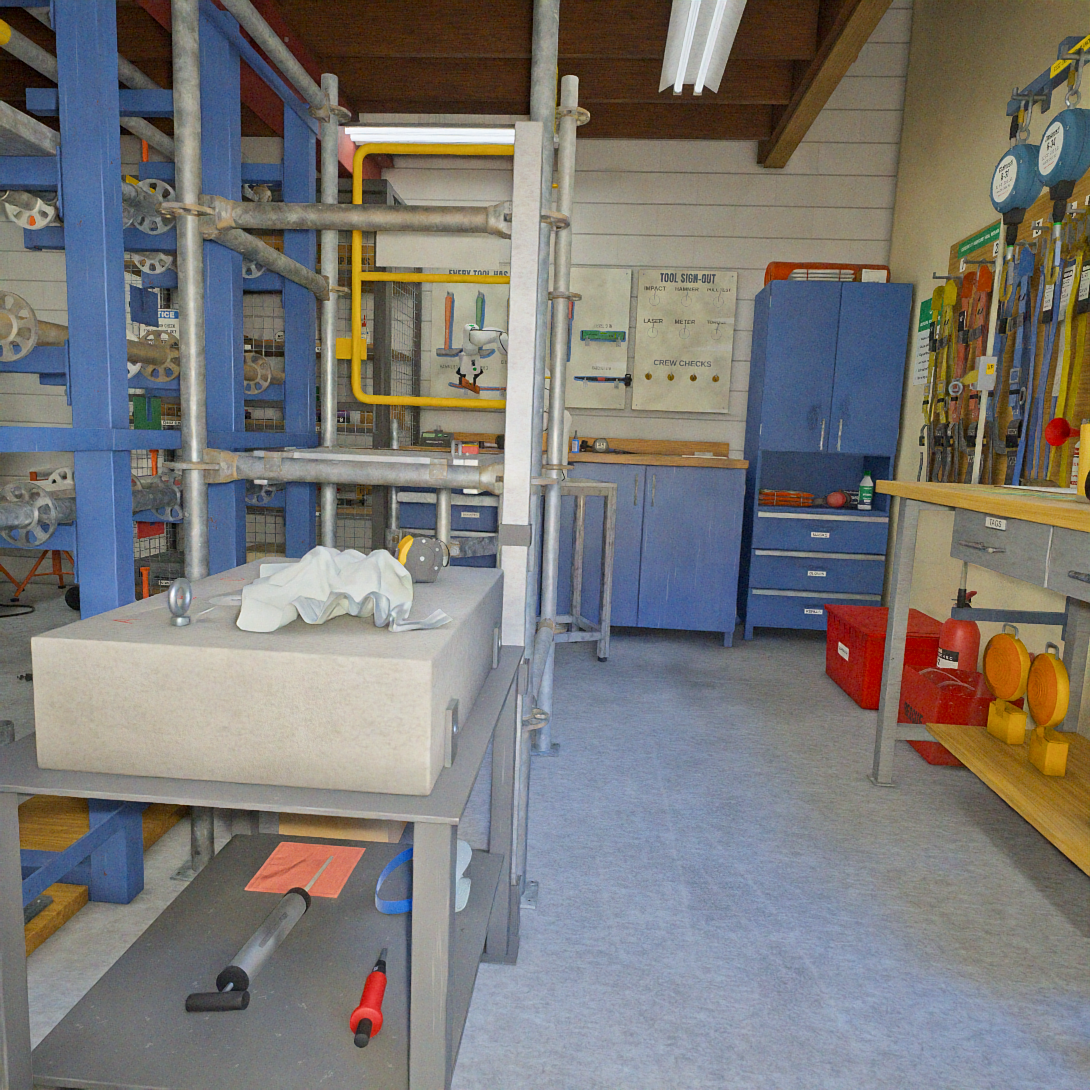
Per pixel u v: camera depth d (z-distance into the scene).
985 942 1.608
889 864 1.897
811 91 3.216
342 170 3.535
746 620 3.997
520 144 1.371
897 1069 1.268
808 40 2.956
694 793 2.241
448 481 1.582
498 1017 1.347
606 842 1.948
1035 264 2.660
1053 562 1.498
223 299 1.939
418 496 2.712
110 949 1.481
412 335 4.368
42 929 1.487
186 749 0.852
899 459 3.846
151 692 0.846
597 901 1.697
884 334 3.764
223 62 1.864
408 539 1.238
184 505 1.632
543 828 2.006
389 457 1.641
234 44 1.870
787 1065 1.267
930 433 3.384
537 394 1.547
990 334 2.295
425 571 1.236
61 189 1.434
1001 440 2.830
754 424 4.027
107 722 0.854
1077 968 1.537
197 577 1.650
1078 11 2.514
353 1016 1.007
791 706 3.029
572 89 2.224
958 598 2.404
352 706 0.831
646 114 3.791
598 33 3.008
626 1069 1.246
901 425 3.841
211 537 2.023
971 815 2.172
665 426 4.331
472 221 1.511
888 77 4.015
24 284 4.493
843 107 4.050
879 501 3.980
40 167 1.442
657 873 1.817
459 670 0.989
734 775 2.374
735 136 3.775
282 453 1.597
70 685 0.852
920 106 3.798
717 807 2.160
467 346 3.829
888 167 4.072
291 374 2.465
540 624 2.384
